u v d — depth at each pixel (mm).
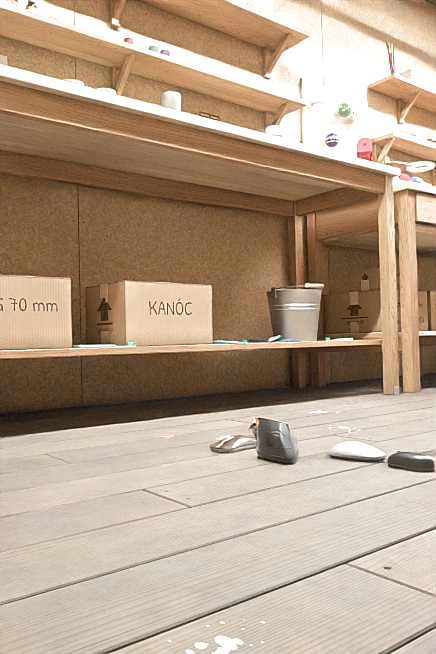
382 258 2355
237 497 872
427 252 3299
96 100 1557
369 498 856
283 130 2806
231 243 2590
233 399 2311
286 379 2769
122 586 564
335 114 3017
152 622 490
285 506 819
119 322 1796
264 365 2687
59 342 1650
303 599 528
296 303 2250
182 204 2436
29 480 1017
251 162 1915
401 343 2449
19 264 2015
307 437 1386
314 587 552
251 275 2655
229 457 1173
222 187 2475
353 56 3141
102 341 1874
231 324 2576
